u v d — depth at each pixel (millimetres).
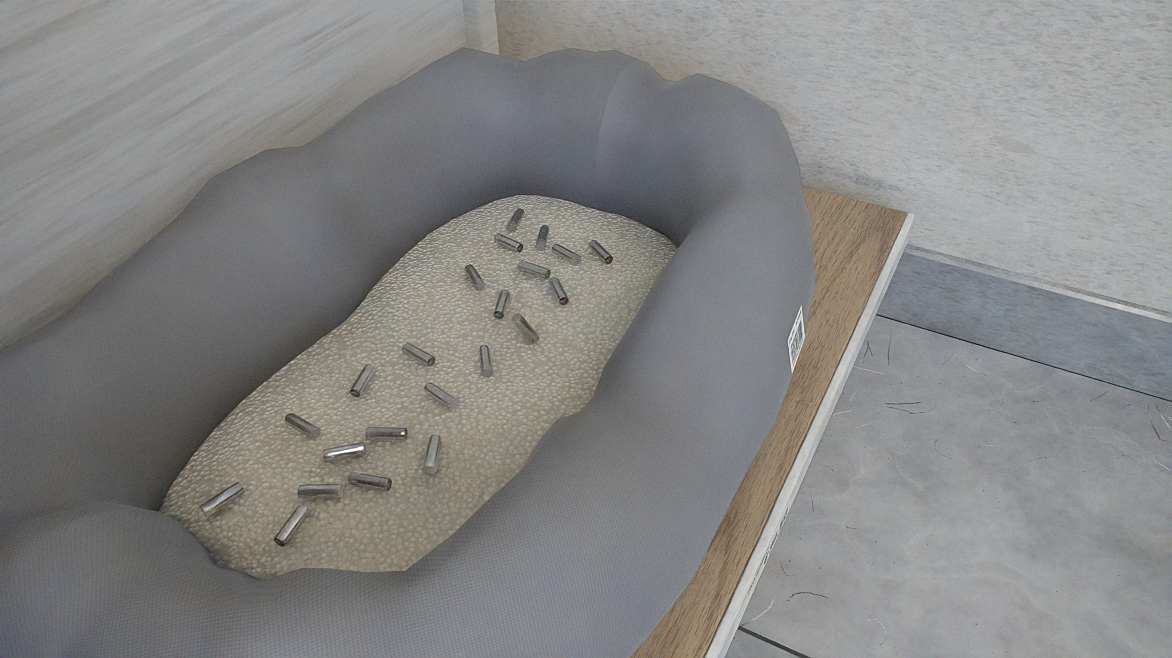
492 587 366
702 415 502
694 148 630
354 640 343
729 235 553
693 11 794
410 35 781
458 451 529
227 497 502
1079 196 729
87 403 457
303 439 539
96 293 508
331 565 476
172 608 352
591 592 392
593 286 641
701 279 542
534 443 534
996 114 722
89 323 479
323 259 582
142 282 513
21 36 487
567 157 700
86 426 453
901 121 763
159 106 577
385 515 501
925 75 730
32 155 512
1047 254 773
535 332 599
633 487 430
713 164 614
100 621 353
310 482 515
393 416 554
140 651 339
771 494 553
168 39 568
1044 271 783
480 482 514
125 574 370
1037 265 783
